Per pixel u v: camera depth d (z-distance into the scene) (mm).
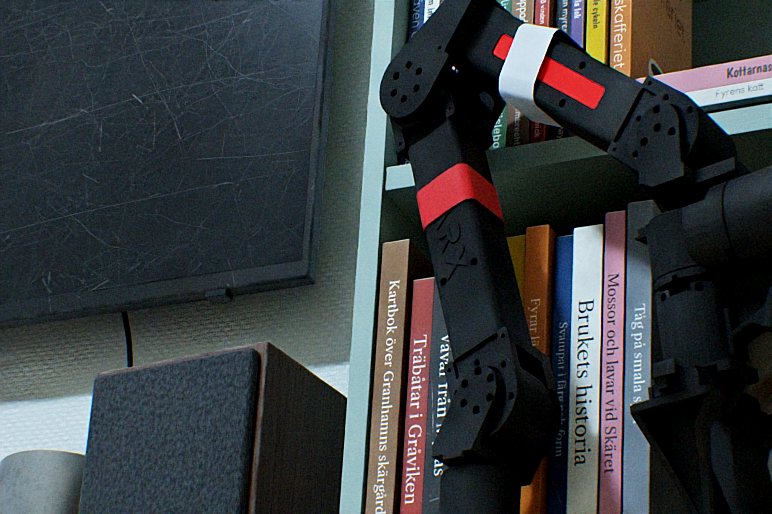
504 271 1538
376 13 1769
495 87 1615
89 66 2228
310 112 2066
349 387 1641
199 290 2048
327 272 2082
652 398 1342
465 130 1599
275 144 2071
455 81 1614
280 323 2085
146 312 2169
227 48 2148
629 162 1457
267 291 2107
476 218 1541
